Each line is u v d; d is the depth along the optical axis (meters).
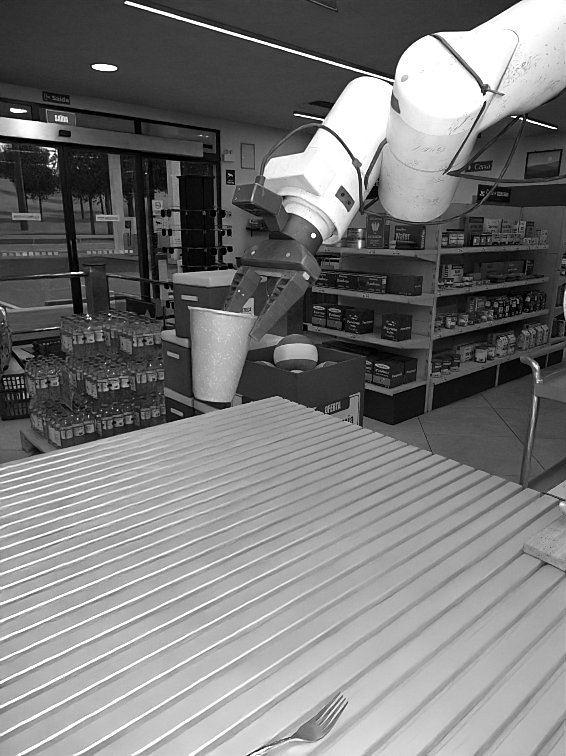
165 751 0.510
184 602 0.712
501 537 0.867
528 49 0.532
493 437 3.527
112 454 1.182
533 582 0.757
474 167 9.258
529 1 0.549
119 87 5.693
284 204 0.669
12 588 0.738
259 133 7.752
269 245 0.665
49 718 0.543
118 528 0.886
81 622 0.675
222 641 0.648
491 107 0.540
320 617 0.686
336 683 0.587
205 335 0.602
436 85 0.514
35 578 0.767
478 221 4.327
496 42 0.521
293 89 5.732
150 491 1.011
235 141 7.513
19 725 0.537
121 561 0.799
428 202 0.656
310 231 0.645
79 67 4.987
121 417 3.071
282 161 0.653
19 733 0.527
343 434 1.303
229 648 0.635
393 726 0.538
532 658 0.623
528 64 0.535
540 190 5.043
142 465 1.121
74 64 4.896
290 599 0.719
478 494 1.007
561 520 0.887
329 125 0.658
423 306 3.809
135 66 4.945
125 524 0.898
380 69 4.993
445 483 1.053
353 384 2.493
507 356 4.634
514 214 5.099
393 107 0.554
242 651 0.631
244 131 7.577
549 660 0.620
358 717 0.555
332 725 0.527
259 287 2.884
